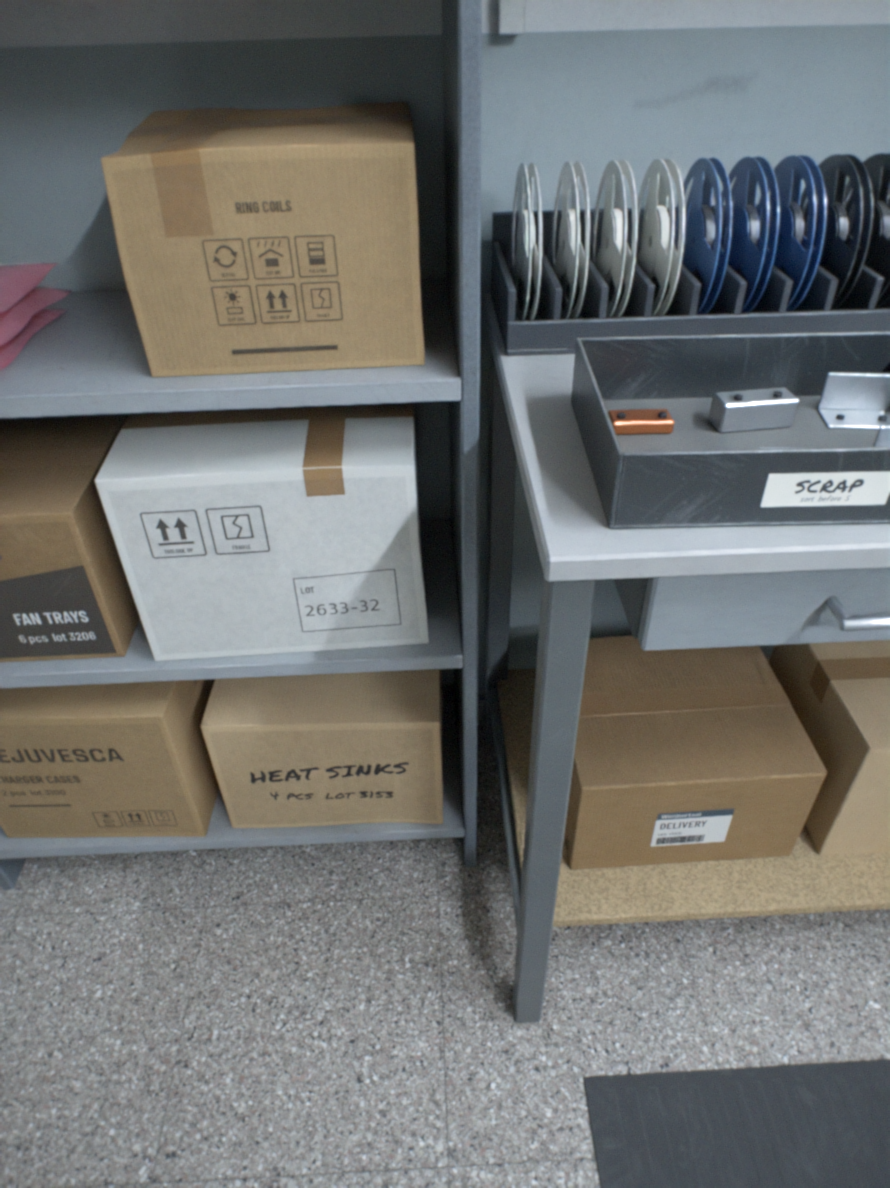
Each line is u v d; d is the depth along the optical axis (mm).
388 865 1427
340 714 1207
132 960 1299
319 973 1277
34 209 1037
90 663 1095
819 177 888
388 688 1245
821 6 937
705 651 1280
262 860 1440
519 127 1003
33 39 924
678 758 1110
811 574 679
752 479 622
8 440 1103
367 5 918
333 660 1091
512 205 1060
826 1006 1220
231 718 1201
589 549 631
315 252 790
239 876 1415
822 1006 1220
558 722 786
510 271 1075
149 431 1007
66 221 1048
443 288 1076
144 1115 1122
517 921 1161
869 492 630
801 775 1088
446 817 1362
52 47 930
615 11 932
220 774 1261
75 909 1371
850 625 667
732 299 927
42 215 1042
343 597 1052
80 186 1023
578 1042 1187
